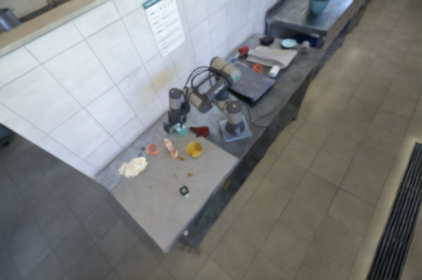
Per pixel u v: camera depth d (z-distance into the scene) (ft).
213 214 5.265
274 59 4.948
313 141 6.892
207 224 5.144
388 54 8.823
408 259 4.771
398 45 9.067
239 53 5.613
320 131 7.079
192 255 5.428
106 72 3.209
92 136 3.563
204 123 4.383
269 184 6.249
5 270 5.856
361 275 4.721
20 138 8.943
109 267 5.534
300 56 5.233
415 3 10.768
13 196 7.264
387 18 10.341
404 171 5.937
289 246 5.245
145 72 3.786
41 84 2.619
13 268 5.858
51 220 6.544
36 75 2.534
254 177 6.444
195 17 4.091
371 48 9.197
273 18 6.178
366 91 7.818
